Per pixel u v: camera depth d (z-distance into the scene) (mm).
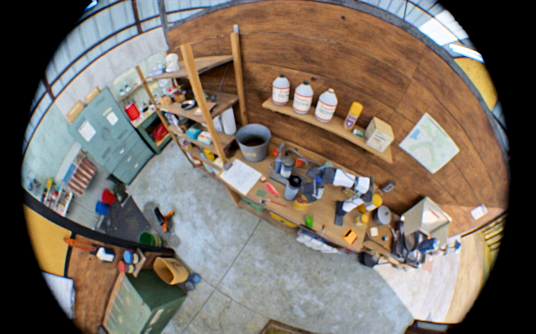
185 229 1675
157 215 1520
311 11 318
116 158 1535
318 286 1295
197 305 1116
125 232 1504
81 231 294
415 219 650
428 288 728
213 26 548
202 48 745
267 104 810
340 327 893
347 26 309
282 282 1354
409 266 842
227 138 1259
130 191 1941
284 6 338
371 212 988
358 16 232
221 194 1971
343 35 361
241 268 1448
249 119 1228
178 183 2056
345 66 495
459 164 287
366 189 564
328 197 1014
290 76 713
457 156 285
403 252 702
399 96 422
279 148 840
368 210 850
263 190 1035
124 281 581
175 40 707
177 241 1573
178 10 1015
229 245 1599
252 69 783
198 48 753
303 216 943
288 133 1126
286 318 1075
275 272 1425
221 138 1261
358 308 1018
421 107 360
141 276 814
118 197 1851
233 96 1030
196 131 1227
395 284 1075
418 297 731
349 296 1155
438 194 541
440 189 508
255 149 994
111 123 1209
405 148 592
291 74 699
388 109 520
